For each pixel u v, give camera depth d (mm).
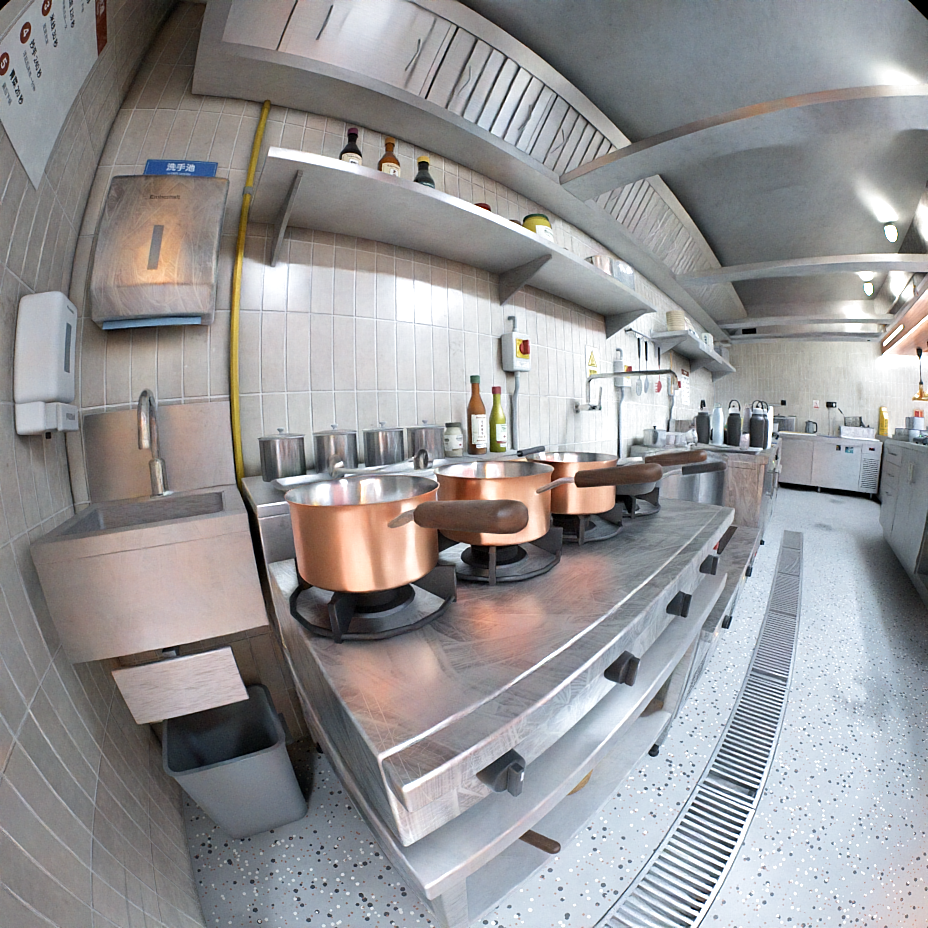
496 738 191
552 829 478
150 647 394
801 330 2869
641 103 961
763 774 568
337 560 301
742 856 367
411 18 530
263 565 523
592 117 1001
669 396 2422
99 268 412
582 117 999
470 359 1189
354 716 207
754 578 1729
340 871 480
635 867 446
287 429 845
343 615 302
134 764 420
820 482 3479
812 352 3727
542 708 220
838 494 3352
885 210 855
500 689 236
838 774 429
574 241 1524
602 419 1771
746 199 1449
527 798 257
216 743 656
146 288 492
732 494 1495
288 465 678
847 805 325
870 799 290
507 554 475
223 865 412
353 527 297
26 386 294
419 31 568
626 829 558
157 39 309
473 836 218
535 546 535
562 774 281
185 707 412
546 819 504
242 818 506
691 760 715
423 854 199
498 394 1111
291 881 426
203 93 483
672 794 623
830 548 1876
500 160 1033
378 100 697
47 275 333
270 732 752
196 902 282
